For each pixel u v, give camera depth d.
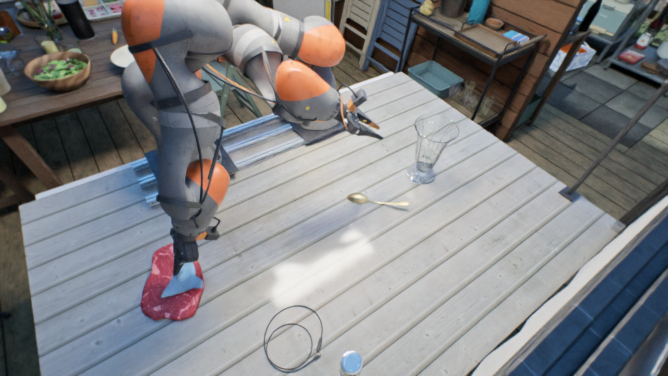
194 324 1.000
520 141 2.752
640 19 3.211
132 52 0.708
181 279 1.063
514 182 1.452
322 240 1.211
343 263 1.155
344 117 1.051
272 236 1.211
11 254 1.879
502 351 0.824
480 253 1.211
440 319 1.048
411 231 1.257
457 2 2.239
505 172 1.489
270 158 1.465
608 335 0.169
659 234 0.209
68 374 0.902
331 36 1.260
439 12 2.376
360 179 1.416
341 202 1.329
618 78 3.495
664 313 0.177
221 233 1.208
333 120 1.557
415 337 1.009
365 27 3.186
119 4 2.266
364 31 3.412
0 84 1.577
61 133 2.525
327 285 1.100
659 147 2.792
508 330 1.038
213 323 1.004
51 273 1.080
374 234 1.239
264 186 1.362
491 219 1.314
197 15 0.716
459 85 2.596
